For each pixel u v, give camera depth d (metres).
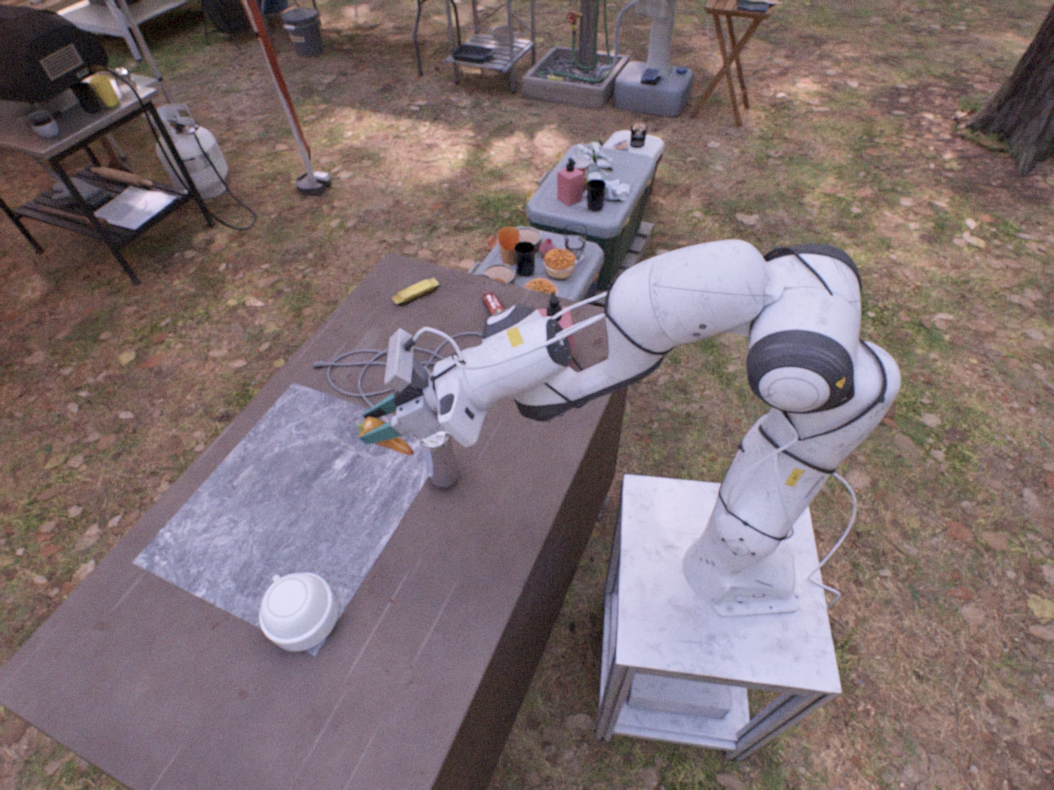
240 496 1.183
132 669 0.982
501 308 1.475
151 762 0.895
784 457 0.781
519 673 1.384
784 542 1.142
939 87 4.012
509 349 0.771
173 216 3.355
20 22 2.394
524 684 1.509
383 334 1.462
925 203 3.181
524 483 1.180
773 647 1.082
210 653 0.993
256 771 0.883
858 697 1.690
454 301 1.529
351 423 1.289
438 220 3.240
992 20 4.699
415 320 1.489
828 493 2.103
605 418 1.442
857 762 1.591
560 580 1.552
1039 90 3.297
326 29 5.074
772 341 0.614
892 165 3.429
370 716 0.925
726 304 0.638
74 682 0.972
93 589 1.072
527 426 1.268
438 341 1.440
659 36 3.709
